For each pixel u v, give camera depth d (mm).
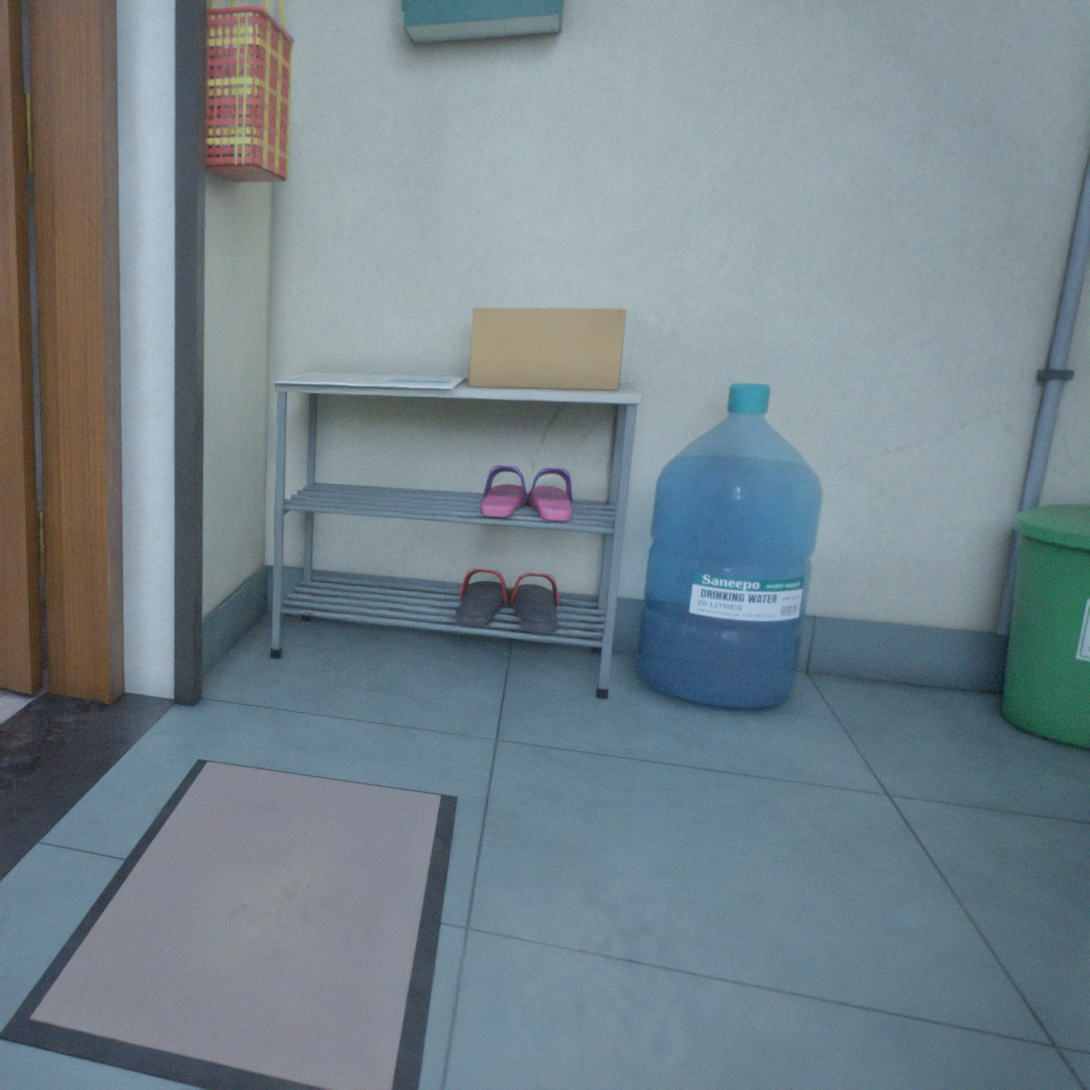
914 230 1786
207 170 1754
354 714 1772
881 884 1258
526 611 1954
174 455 1710
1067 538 1599
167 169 1632
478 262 2039
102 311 1648
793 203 1838
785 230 1851
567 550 2101
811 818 1420
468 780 1528
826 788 1509
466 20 1838
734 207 1870
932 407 1833
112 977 1057
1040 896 1234
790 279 1865
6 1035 984
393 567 2233
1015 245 1743
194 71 1561
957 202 1757
